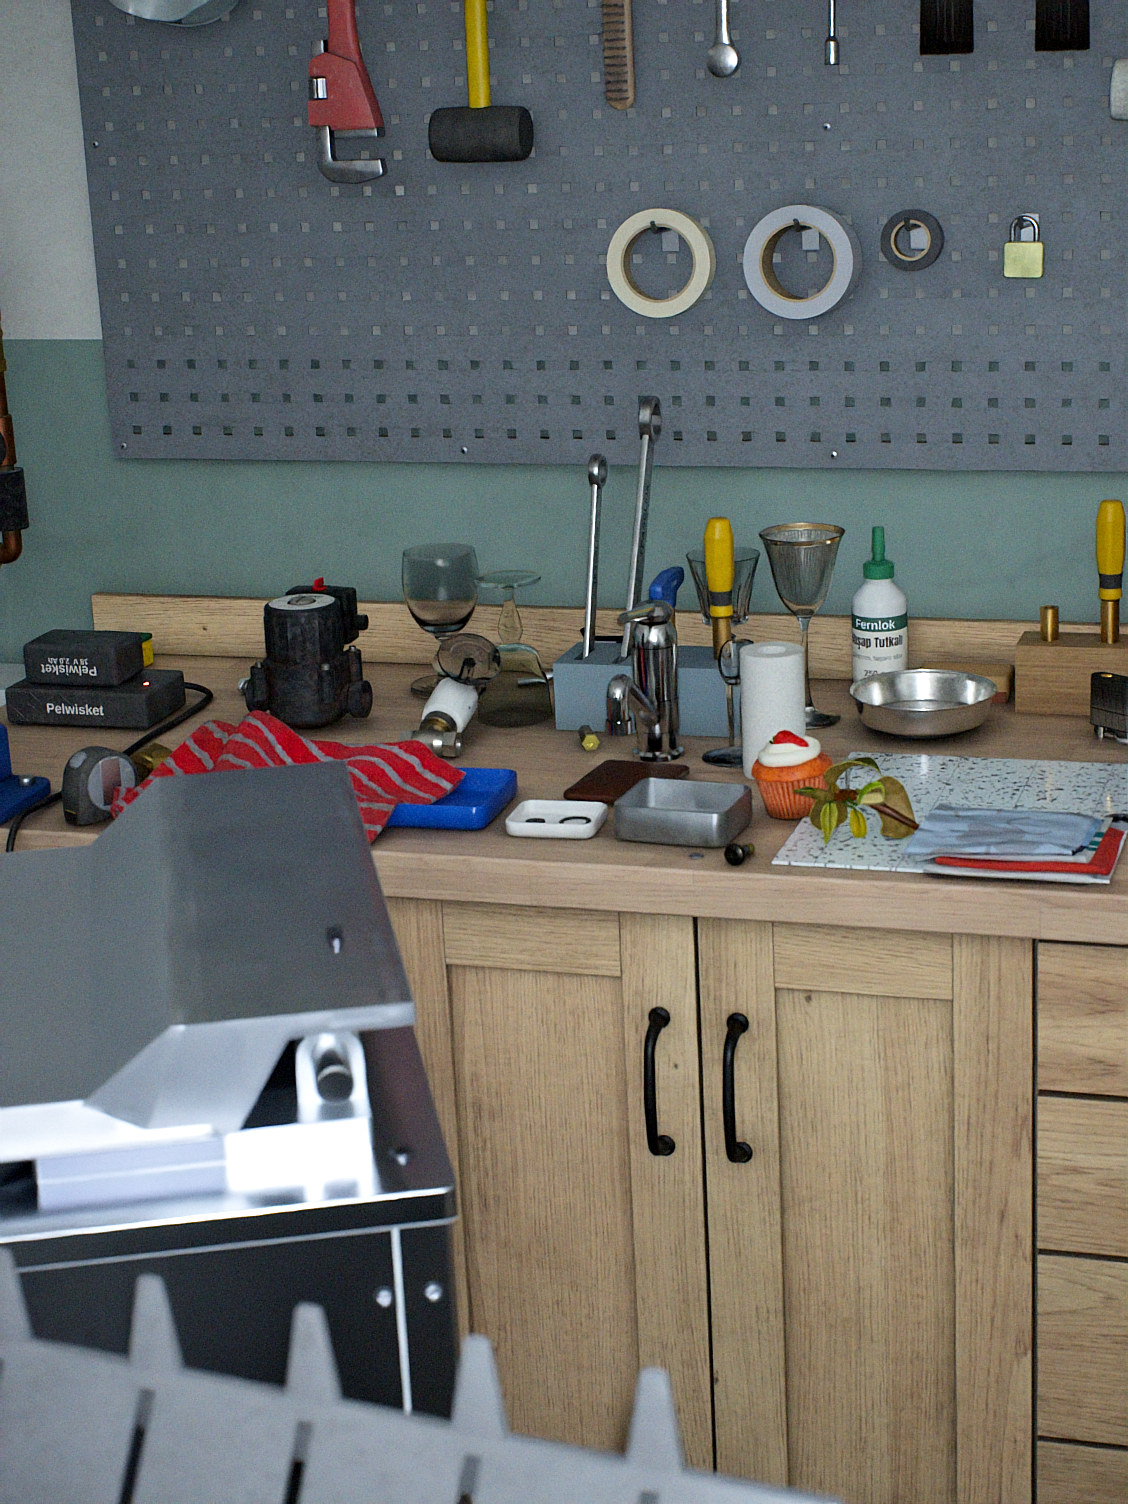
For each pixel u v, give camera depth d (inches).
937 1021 97.85
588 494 121.75
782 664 105.37
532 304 119.08
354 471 124.79
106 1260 62.98
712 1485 43.97
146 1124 64.92
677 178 115.59
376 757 106.27
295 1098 67.22
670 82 114.51
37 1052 67.87
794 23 112.30
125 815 82.68
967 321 113.68
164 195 122.76
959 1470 102.44
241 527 127.30
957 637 117.85
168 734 116.82
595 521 115.45
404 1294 64.53
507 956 101.92
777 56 112.88
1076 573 116.23
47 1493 48.38
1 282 127.37
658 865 98.00
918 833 97.16
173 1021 64.70
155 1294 47.90
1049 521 115.93
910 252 113.57
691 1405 105.10
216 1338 64.09
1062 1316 99.36
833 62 109.89
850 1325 102.41
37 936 75.72
